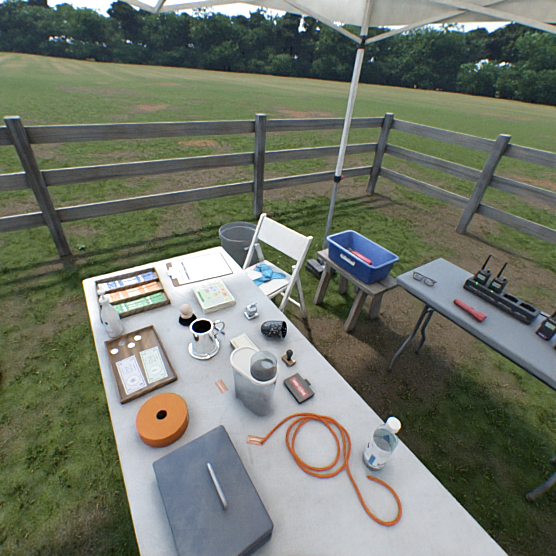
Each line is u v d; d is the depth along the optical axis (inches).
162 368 42.76
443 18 60.15
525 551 50.92
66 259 112.85
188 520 26.20
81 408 66.55
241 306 55.24
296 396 40.23
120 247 122.46
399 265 125.36
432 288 64.23
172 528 25.67
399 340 90.85
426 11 63.36
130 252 119.95
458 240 150.25
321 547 28.10
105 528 49.96
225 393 40.59
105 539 48.80
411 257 132.76
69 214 112.15
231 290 58.84
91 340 82.37
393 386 77.27
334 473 33.14
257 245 85.25
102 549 47.74
